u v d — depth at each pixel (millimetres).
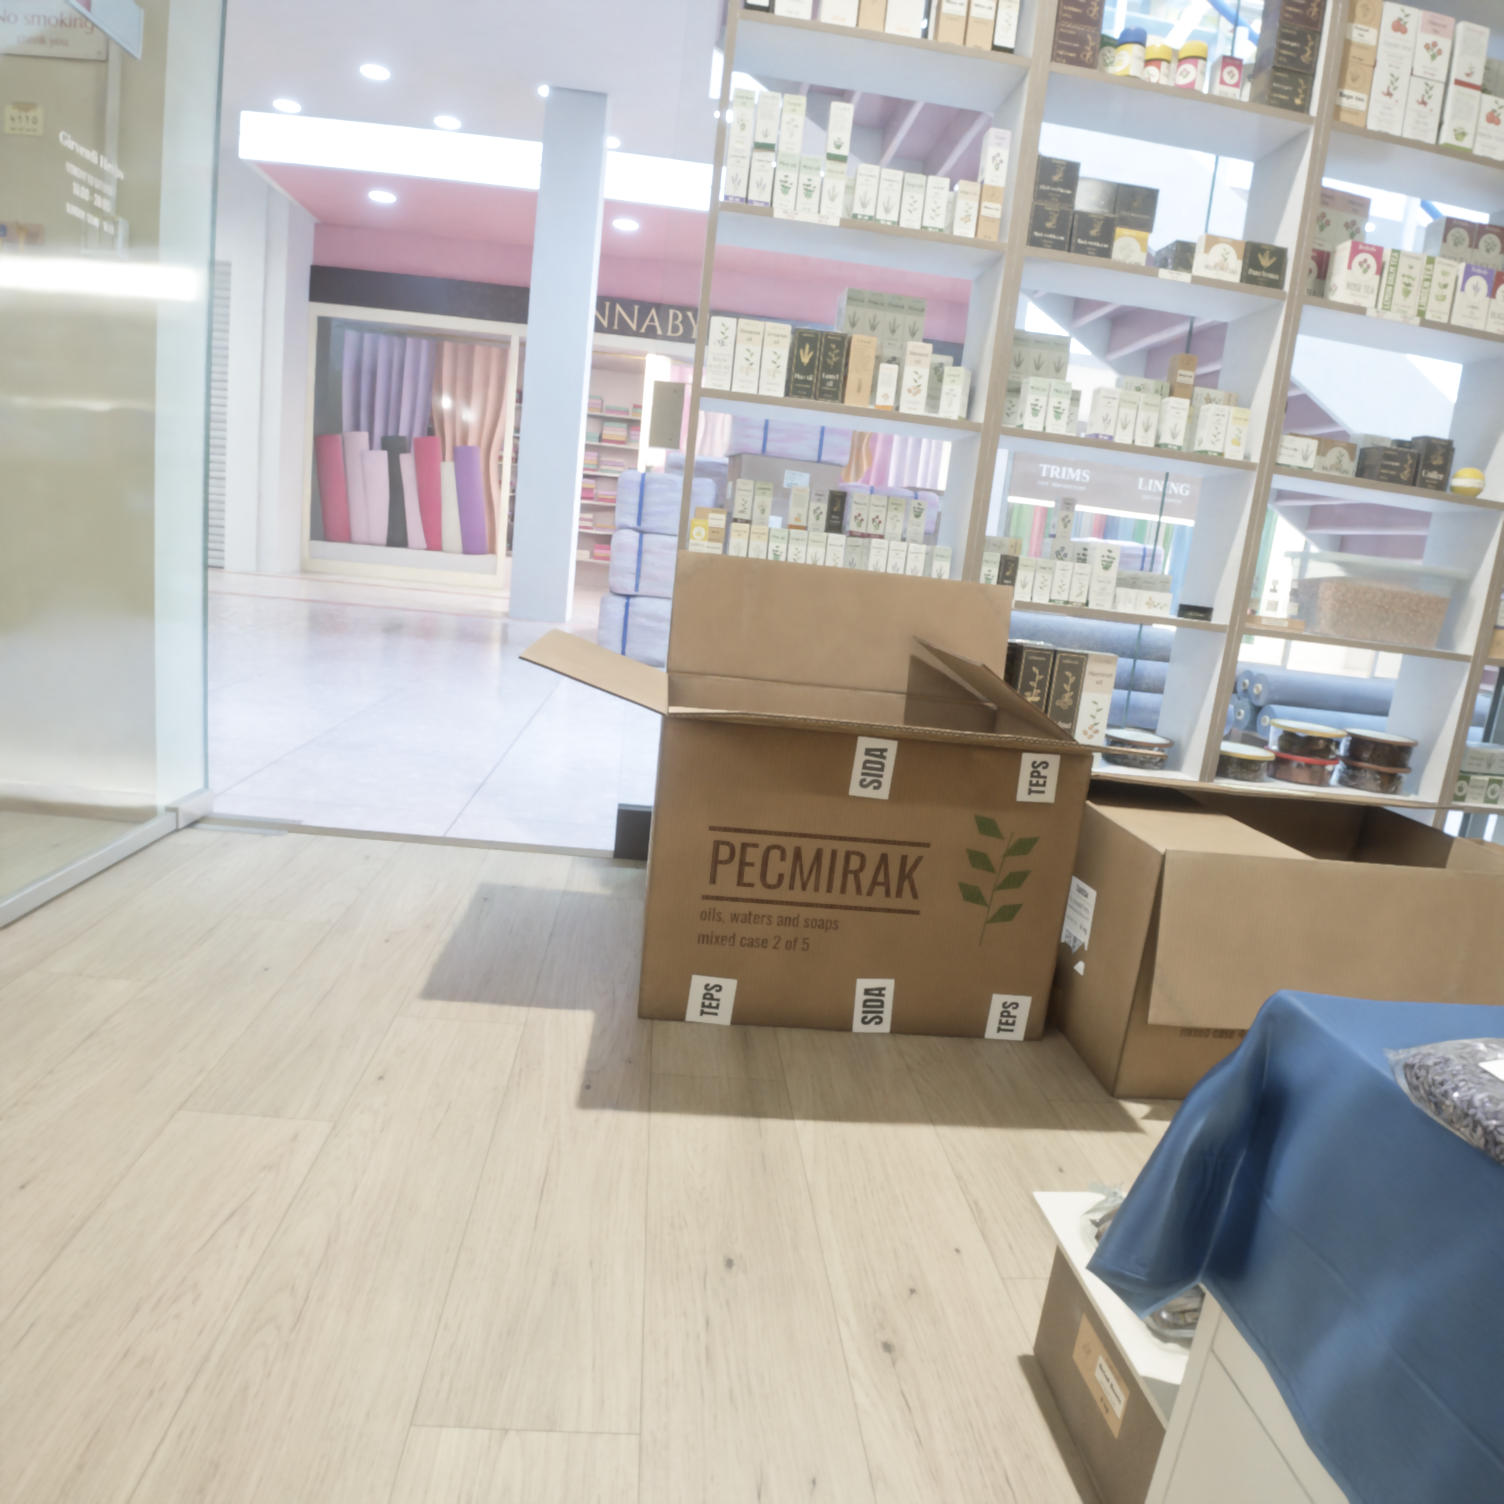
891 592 1903
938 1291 1024
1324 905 1401
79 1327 842
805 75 1887
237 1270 938
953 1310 999
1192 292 1911
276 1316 890
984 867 1542
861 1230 1110
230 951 1611
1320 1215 541
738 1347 923
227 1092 1226
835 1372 904
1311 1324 541
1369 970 1410
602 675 1545
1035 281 1979
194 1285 911
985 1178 1231
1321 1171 545
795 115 1744
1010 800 1521
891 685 1932
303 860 2061
